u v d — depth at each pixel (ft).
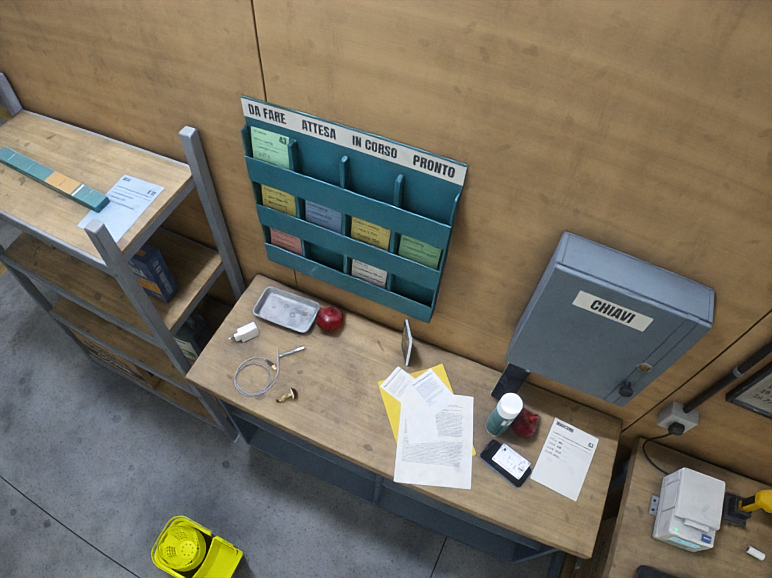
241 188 4.537
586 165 2.871
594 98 2.525
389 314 5.185
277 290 5.426
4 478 6.843
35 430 7.332
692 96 2.264
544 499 4.404
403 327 5.273
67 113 4.768
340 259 4.745
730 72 2.080
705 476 4.288
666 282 3.130
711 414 4.184
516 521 4.289
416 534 6.875
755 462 4.464
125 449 7.303
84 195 4.152
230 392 4.857
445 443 4.672
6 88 4.703
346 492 7.169
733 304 3.143
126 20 3.420
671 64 2.195
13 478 6.862
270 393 4.875
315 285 5.362
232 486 7.119
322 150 3.700
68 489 6.873
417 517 6.653
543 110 2.717
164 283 5.004
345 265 4.629
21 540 6.360
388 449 4.623
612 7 2.119
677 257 3.076
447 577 6.555
